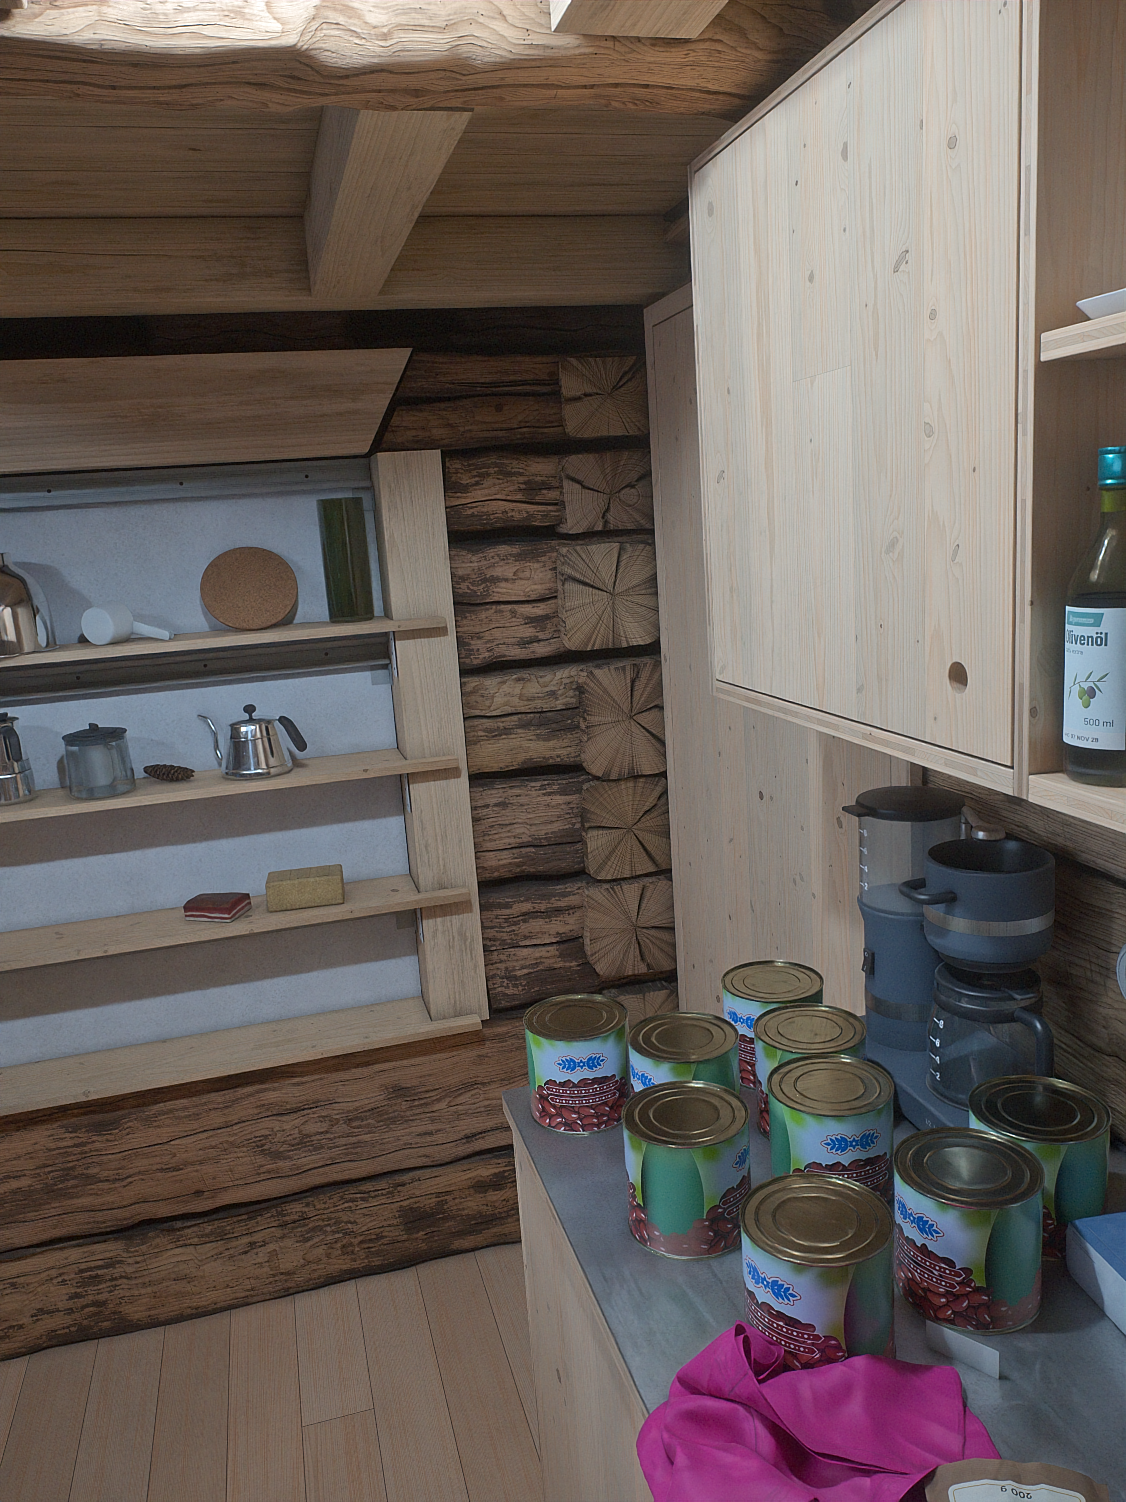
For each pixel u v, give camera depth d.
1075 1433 0.869
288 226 2.021
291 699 2.394
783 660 1.219
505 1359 2.253
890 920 1.360
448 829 2.388
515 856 2.474
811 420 1.099
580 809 2.489
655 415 2.283
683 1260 1.100
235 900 2.298
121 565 2.261
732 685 1.367
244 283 2.018
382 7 0.983
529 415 2.285
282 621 2.361
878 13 0.914
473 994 2.468
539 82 1.104
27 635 2.071
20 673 2.215
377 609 2.408
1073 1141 1.038
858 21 0.943
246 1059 2.327
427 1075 2.482
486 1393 2.168
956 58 0.828
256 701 2.376
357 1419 2.127
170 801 2.180
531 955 2.512
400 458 2.229
